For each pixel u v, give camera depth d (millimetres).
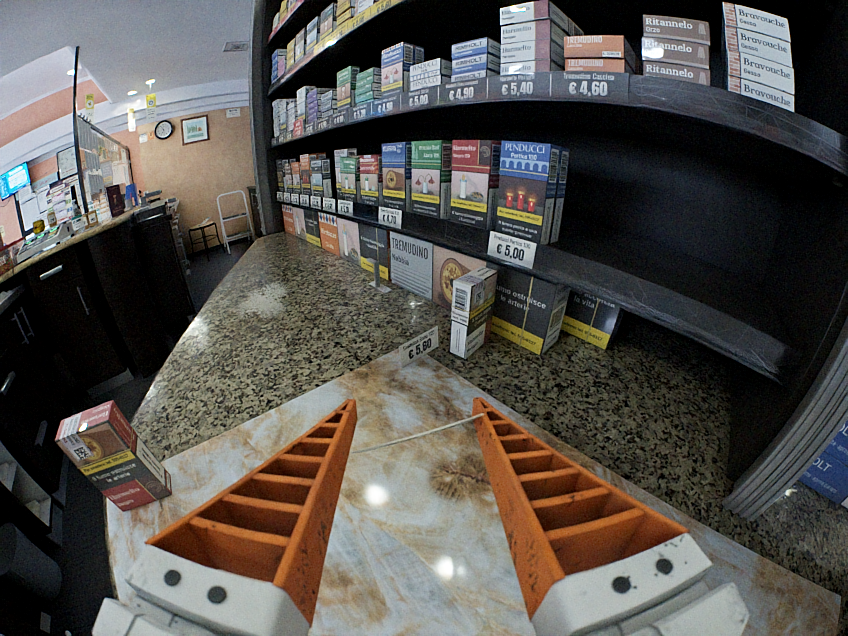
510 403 272
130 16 602
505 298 343
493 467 98
